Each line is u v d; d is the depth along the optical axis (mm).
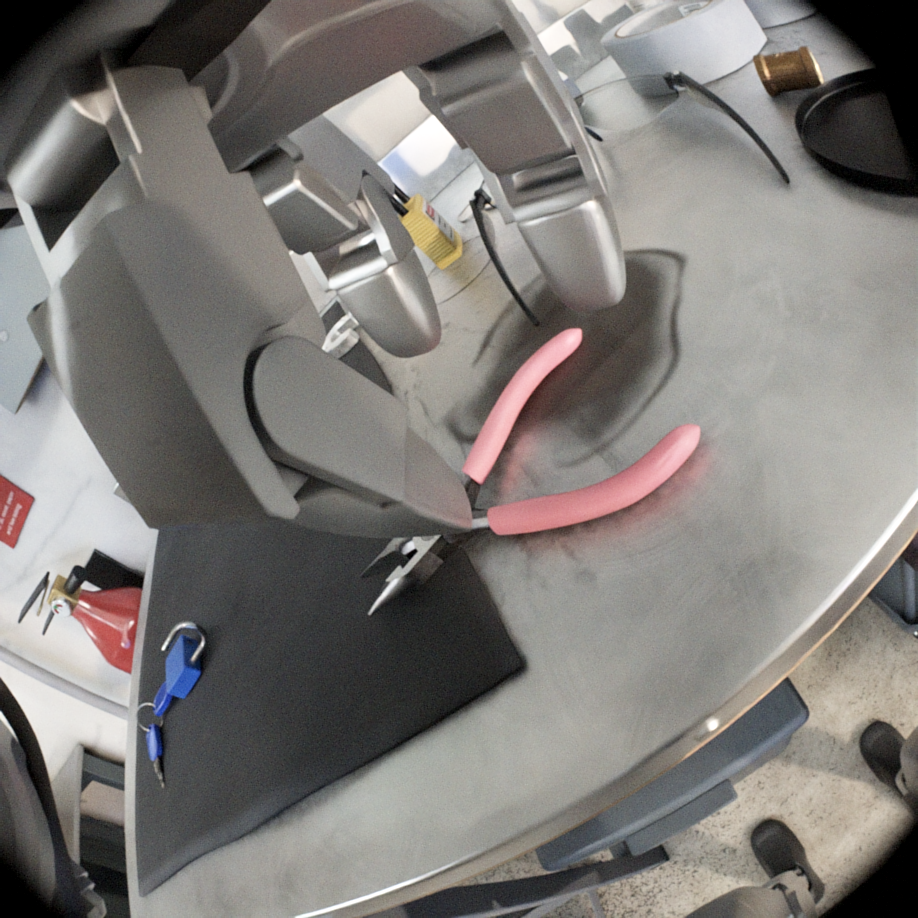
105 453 57
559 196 109
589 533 148
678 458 132
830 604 90
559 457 171
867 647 633
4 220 62
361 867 130
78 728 714
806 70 150
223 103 56
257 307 52
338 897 127
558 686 128
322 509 70
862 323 111
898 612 561
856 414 103
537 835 113
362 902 123
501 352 227
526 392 191
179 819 202
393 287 139
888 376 99
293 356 56
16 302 346
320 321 66
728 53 211
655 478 133
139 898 193
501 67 79
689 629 112
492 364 226
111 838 894
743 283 150
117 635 489
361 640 185
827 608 90
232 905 151
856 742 561
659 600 122
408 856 124
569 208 109
